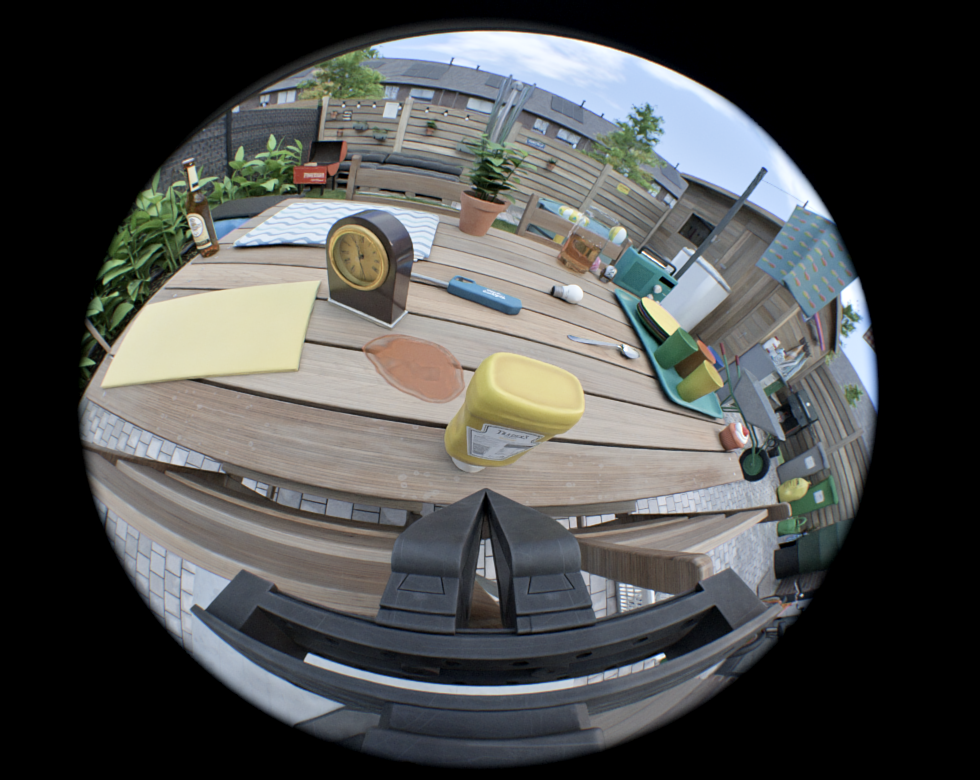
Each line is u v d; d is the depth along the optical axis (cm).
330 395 24.5
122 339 14.2
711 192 205.3
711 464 39.2
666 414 41.8
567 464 28.8
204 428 17.0
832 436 144.9
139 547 27.5
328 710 7.9
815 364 187.9
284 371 23.8
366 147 237.9
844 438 119.1
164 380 16.4
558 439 31.2
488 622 7.5
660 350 50.0
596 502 27.1
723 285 189.7
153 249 62.0
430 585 5.3
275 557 10.5
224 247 31.3
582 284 61.3
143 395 14.2
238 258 30.8
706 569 10.7
